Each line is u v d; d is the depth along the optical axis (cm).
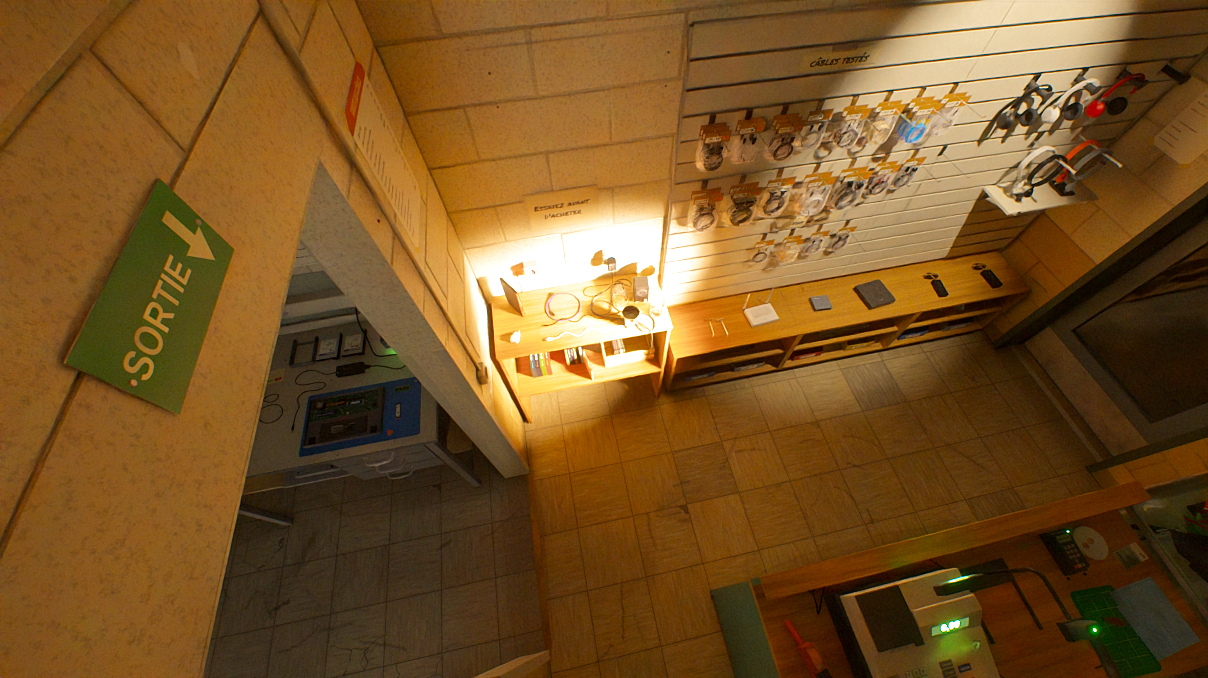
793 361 301.0
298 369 208.6
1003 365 307.5
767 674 160.2
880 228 245.6
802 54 152.8
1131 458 244.1
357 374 206.5
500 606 235.0
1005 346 315.5
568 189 182.8
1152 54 181.5
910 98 176.9
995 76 175.9
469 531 254.9
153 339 42.9
